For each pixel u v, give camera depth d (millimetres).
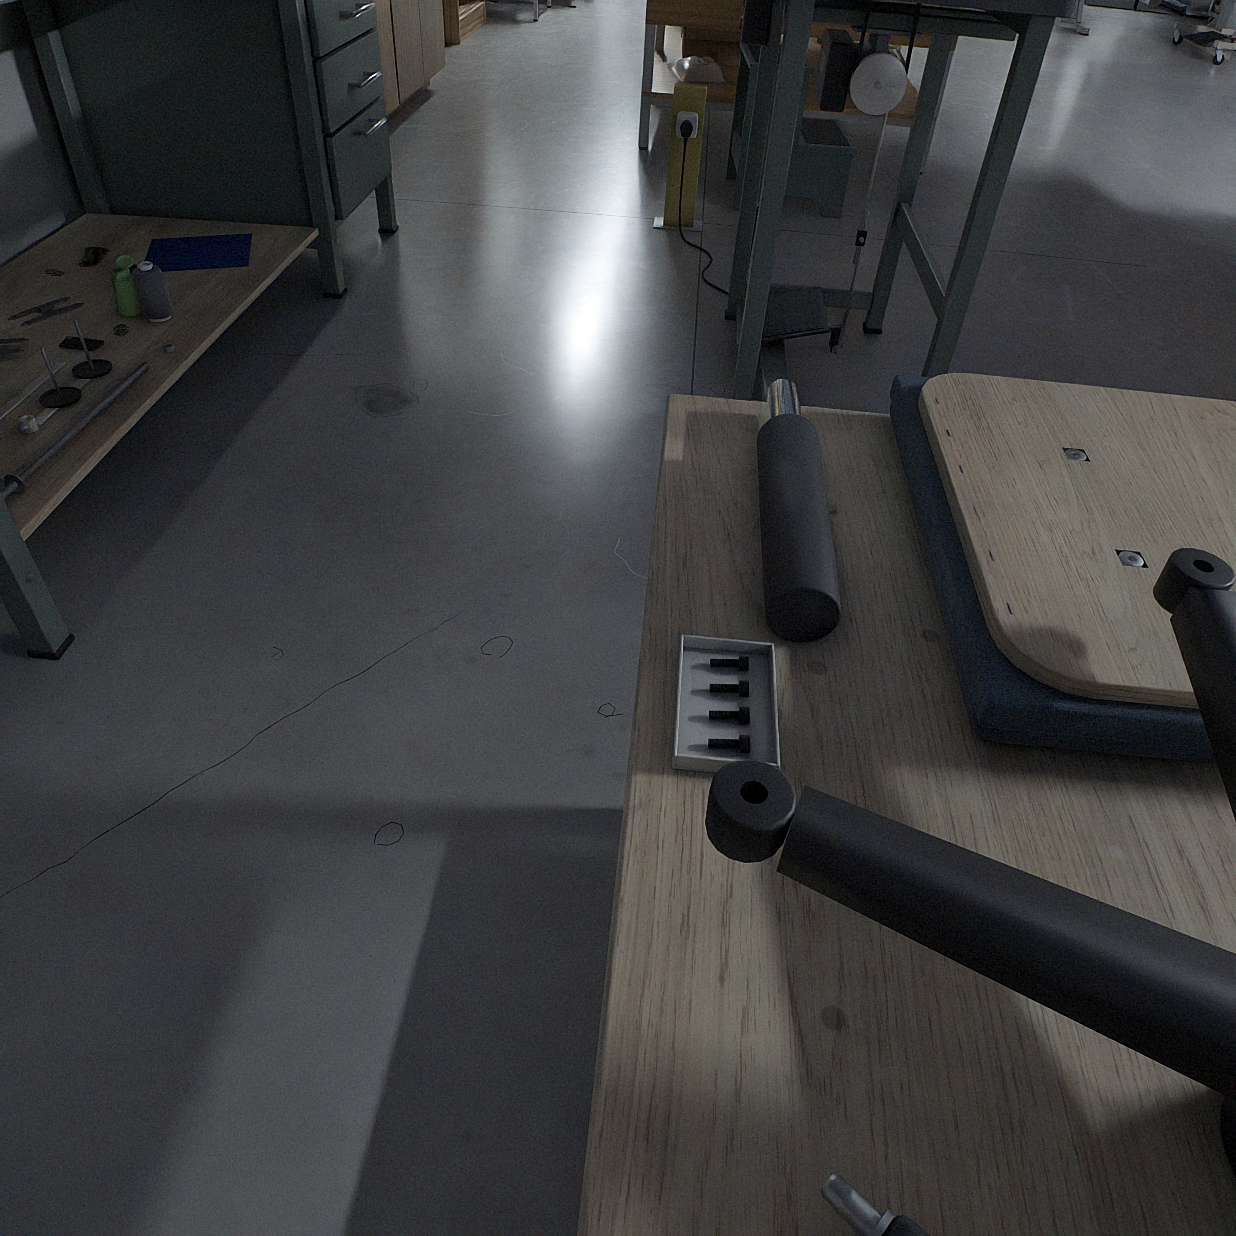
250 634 1447
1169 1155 369
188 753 1264
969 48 5923
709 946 432
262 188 2273
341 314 2338
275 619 1476
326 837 1176
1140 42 6726
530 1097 952
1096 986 327
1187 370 2370
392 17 3438
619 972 420
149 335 1800
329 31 2091
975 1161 365
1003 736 520
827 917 446
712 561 652
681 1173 358
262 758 1265
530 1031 1004
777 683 565
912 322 2488
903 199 2182
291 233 2247
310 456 1837
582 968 1063
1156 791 515
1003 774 519
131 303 1844
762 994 415
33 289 1943
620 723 1349
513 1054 984
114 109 2168
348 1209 864
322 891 1118
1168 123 4628
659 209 3076
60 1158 878
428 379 2100
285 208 2303
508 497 1764
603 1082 383
